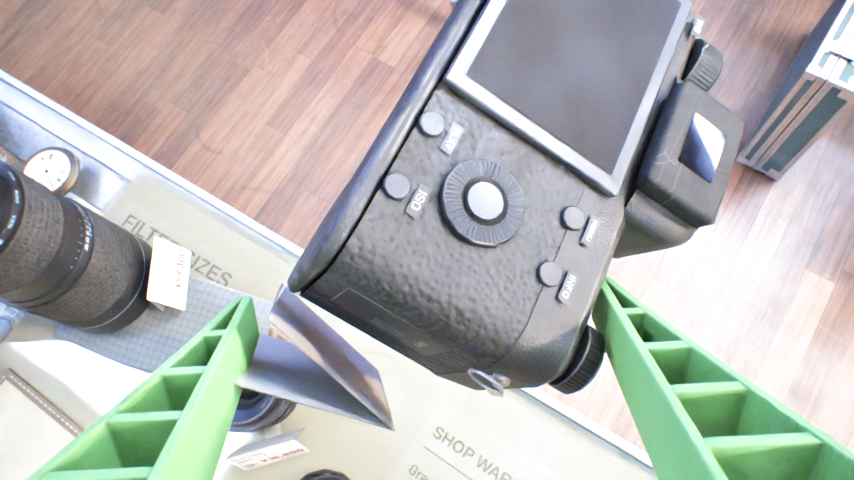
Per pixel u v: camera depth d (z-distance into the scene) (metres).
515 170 0.153
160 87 1.731
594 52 0.166
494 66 0.154
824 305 1.380
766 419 0.121
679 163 0.163
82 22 1.833
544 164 0.157
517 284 0.146
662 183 0.160
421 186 0.143
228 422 0.147
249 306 0.168
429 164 0.145
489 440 0.468
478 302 0.142
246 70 1.725
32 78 1.780
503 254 0.147
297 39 1.746
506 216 0.147
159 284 0.492
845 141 1.504
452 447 0.469
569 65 0.162
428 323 0.145
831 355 1.344
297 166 1.611
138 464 0.130
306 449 0.468
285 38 1.750
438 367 0.173
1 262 0.378
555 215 0.154
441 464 0.466
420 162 0.145
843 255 1.413
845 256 1.412
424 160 0.145
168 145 1.666
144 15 1.822
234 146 1.647
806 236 1.435
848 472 0.106
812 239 1.432
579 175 0.158
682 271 1.433
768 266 1.420
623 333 0.147
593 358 0.152
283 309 0.172
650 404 0.131
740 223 1.459
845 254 1.414
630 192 0.166
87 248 0.437
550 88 0.159
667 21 0.178
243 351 0.161
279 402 0.439
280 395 0.155
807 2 1.643
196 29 1.788
